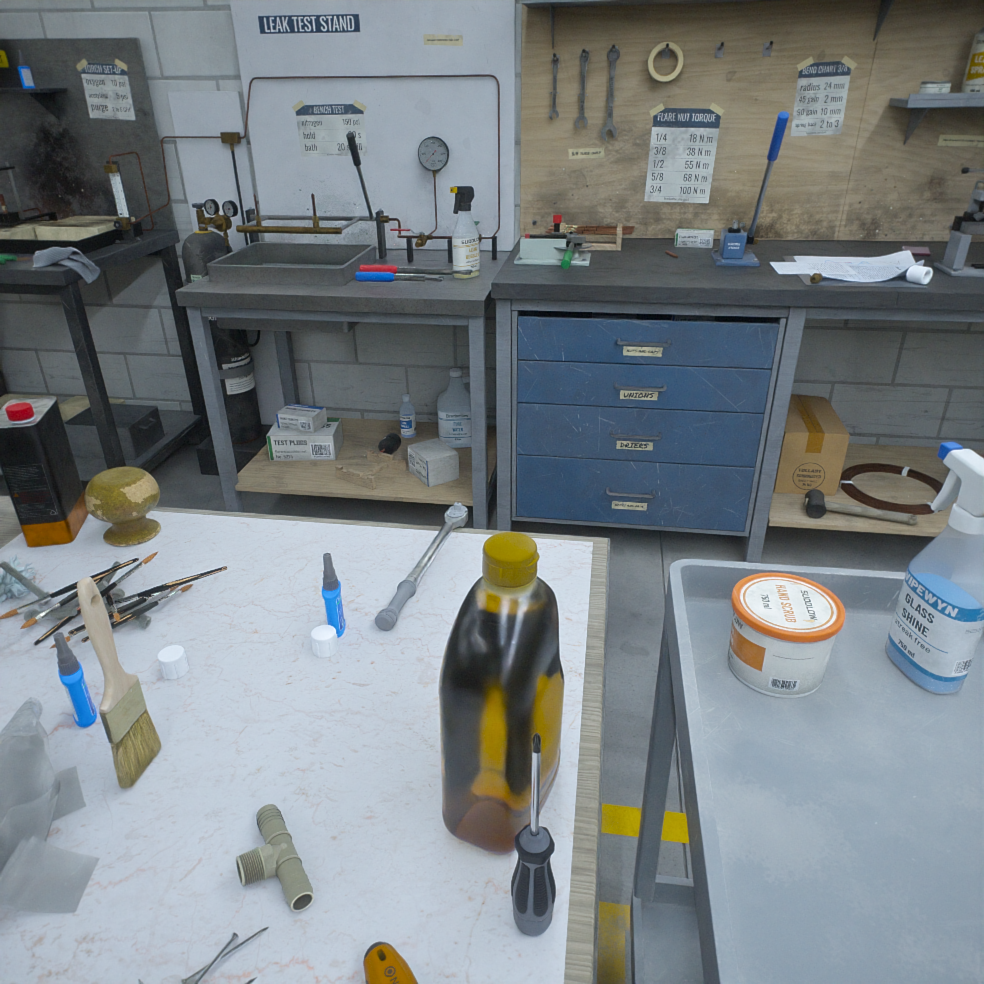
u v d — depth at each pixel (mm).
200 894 659
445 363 3040
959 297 1996
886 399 2844
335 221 2817
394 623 963
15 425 1060
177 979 598
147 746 773
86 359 2507
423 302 2217
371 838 704
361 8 2489
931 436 2884
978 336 2696
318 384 3168
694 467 2360
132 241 2715
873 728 841
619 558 2563
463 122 2597
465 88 2549
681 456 2349
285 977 598
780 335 2142
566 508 2495
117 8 2631
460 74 2532
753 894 674
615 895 1518
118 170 2625
